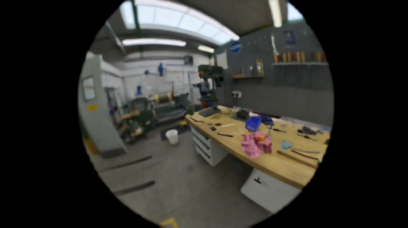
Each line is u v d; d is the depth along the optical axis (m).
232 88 1.073
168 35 2.586
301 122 1.311
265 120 0.624
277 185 0.177
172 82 4.164
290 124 0.469
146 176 0.670
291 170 0.149
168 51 3.602
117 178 0.408
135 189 0.406
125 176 0.516
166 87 3.976
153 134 1.854
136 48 2.432
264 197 0.223
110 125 0.770
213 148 0.711
